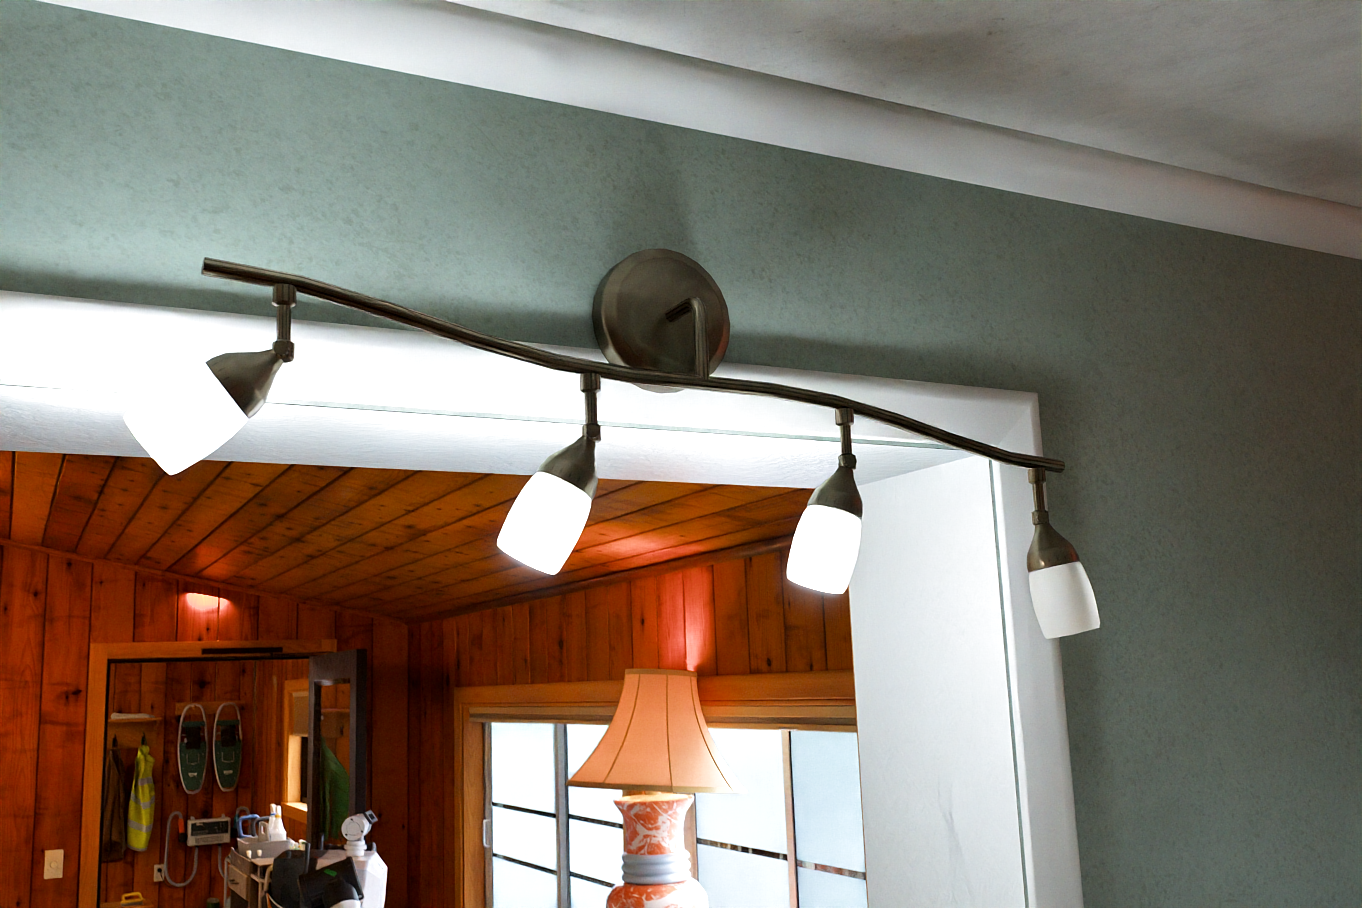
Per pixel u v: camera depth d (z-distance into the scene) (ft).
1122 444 4.426
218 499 12.545
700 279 3.558
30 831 17.348
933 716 4.298
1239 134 4.345
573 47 3.488
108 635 18.232
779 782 11.309
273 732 29.816
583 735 15.149
